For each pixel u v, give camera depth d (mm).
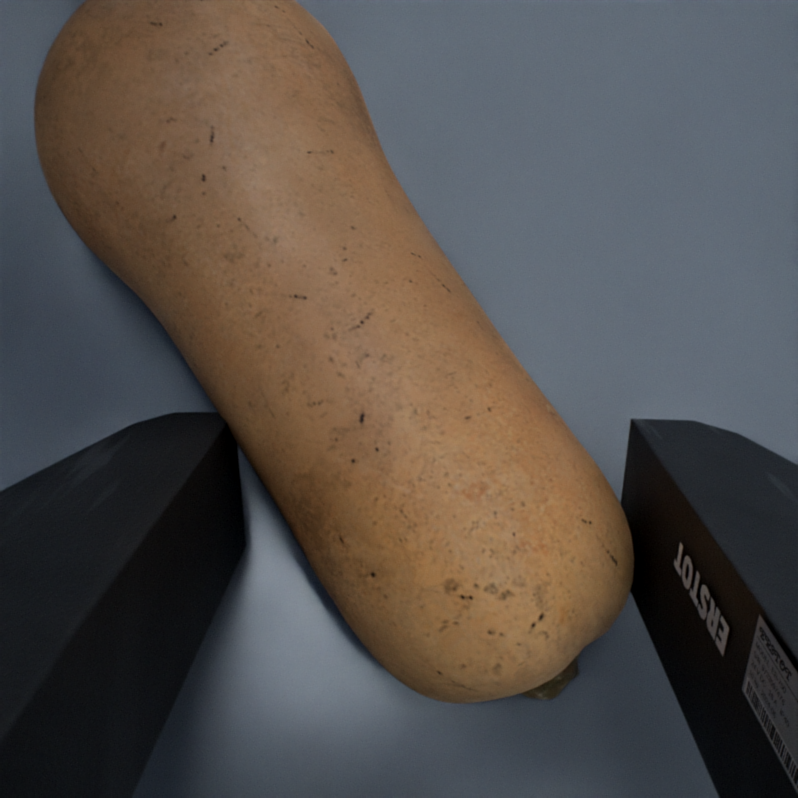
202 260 99
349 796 117
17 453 132
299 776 118
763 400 155
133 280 112
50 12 174
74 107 102
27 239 149
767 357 159
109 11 102
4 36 169
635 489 107
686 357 157
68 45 104
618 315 159
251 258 98
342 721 122
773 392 156
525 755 123
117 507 84
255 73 101
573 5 195
